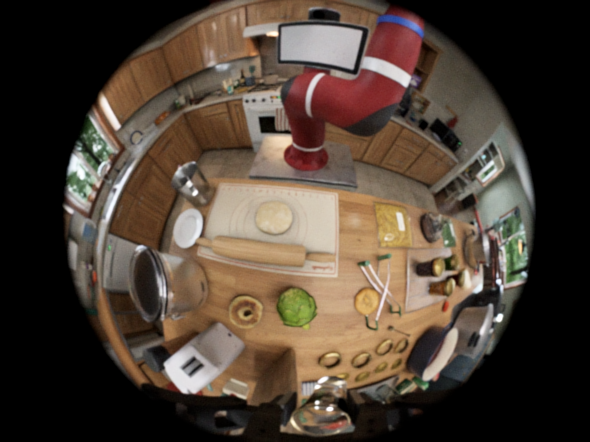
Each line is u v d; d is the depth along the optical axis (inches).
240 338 10.54
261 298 12.92
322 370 9.07
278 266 14.42
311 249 15.40
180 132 43.59
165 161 40.00
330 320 12.21
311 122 14.44
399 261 15.17
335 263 14.86
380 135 49.08
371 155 61.95
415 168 59.85
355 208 17.97
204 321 10.71
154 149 30.82
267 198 17.69
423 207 63.62
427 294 12.87
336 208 17.68
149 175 32.31
